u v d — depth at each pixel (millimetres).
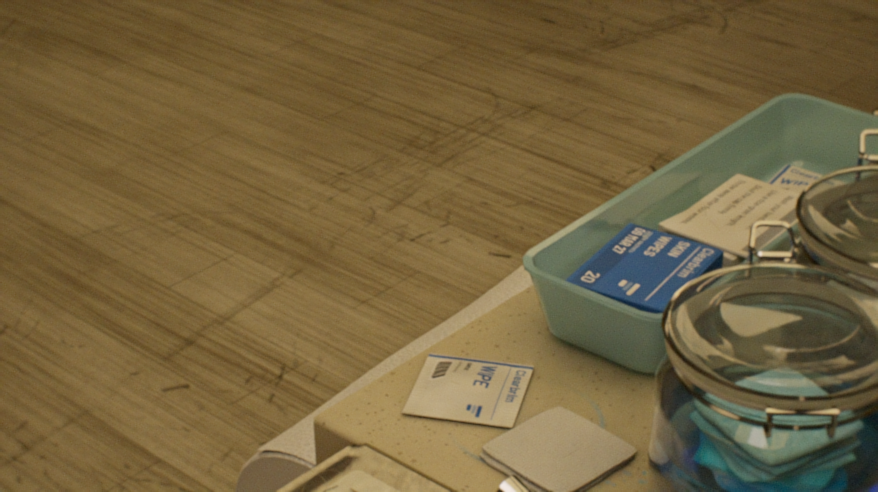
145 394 2373
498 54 3470
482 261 2703
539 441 707
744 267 669
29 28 3652
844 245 690
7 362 2449
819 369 606
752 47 3499
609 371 763
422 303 2589
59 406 2347
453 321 976
